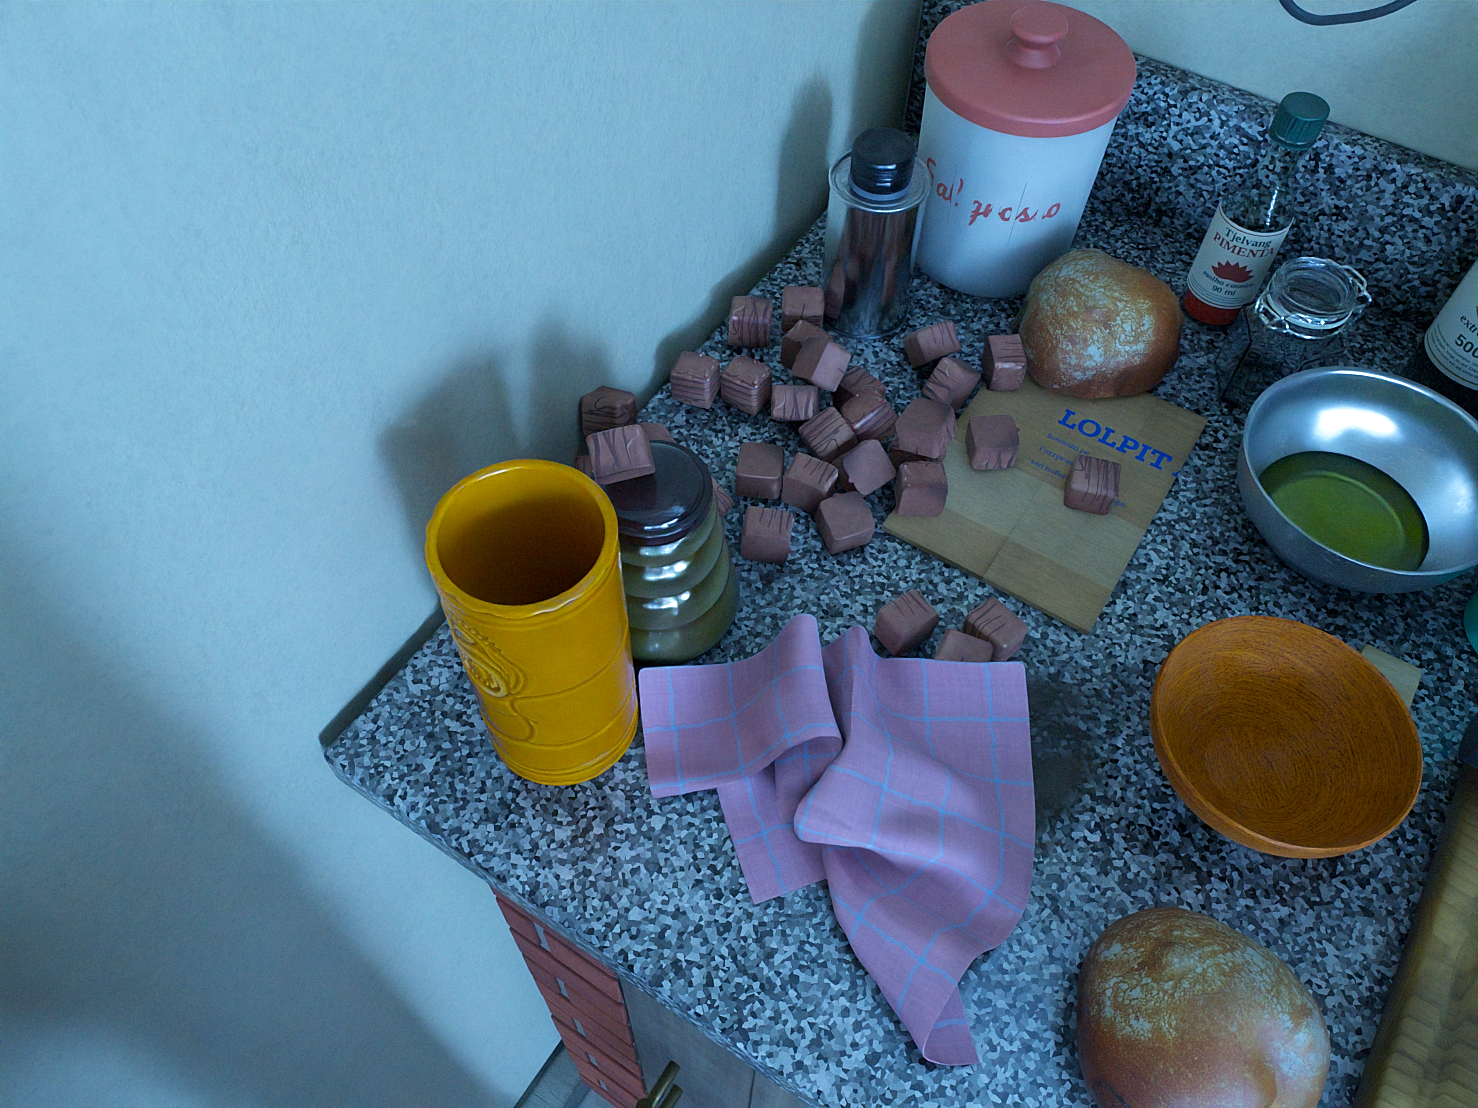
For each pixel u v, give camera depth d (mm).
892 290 720
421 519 585
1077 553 653
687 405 717
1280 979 475
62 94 327
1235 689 592
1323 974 530
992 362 703
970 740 590
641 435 525
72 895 492
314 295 448
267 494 478
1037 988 526
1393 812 524
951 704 594
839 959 532
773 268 787
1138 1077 465
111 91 339
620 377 698
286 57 386
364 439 516
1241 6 705
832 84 760
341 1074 834
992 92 663
